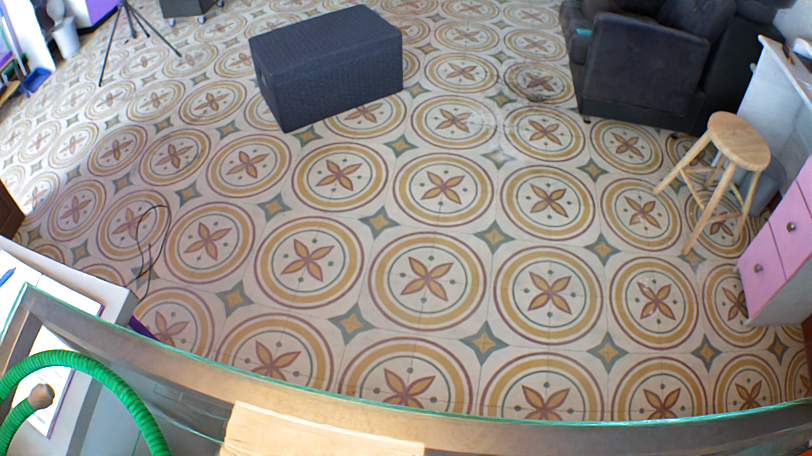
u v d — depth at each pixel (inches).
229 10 114.63
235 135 76.65
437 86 84.50
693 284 53.62
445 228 62.17
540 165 69.95
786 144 57.02
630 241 59.40
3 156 77.87
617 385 45.37
